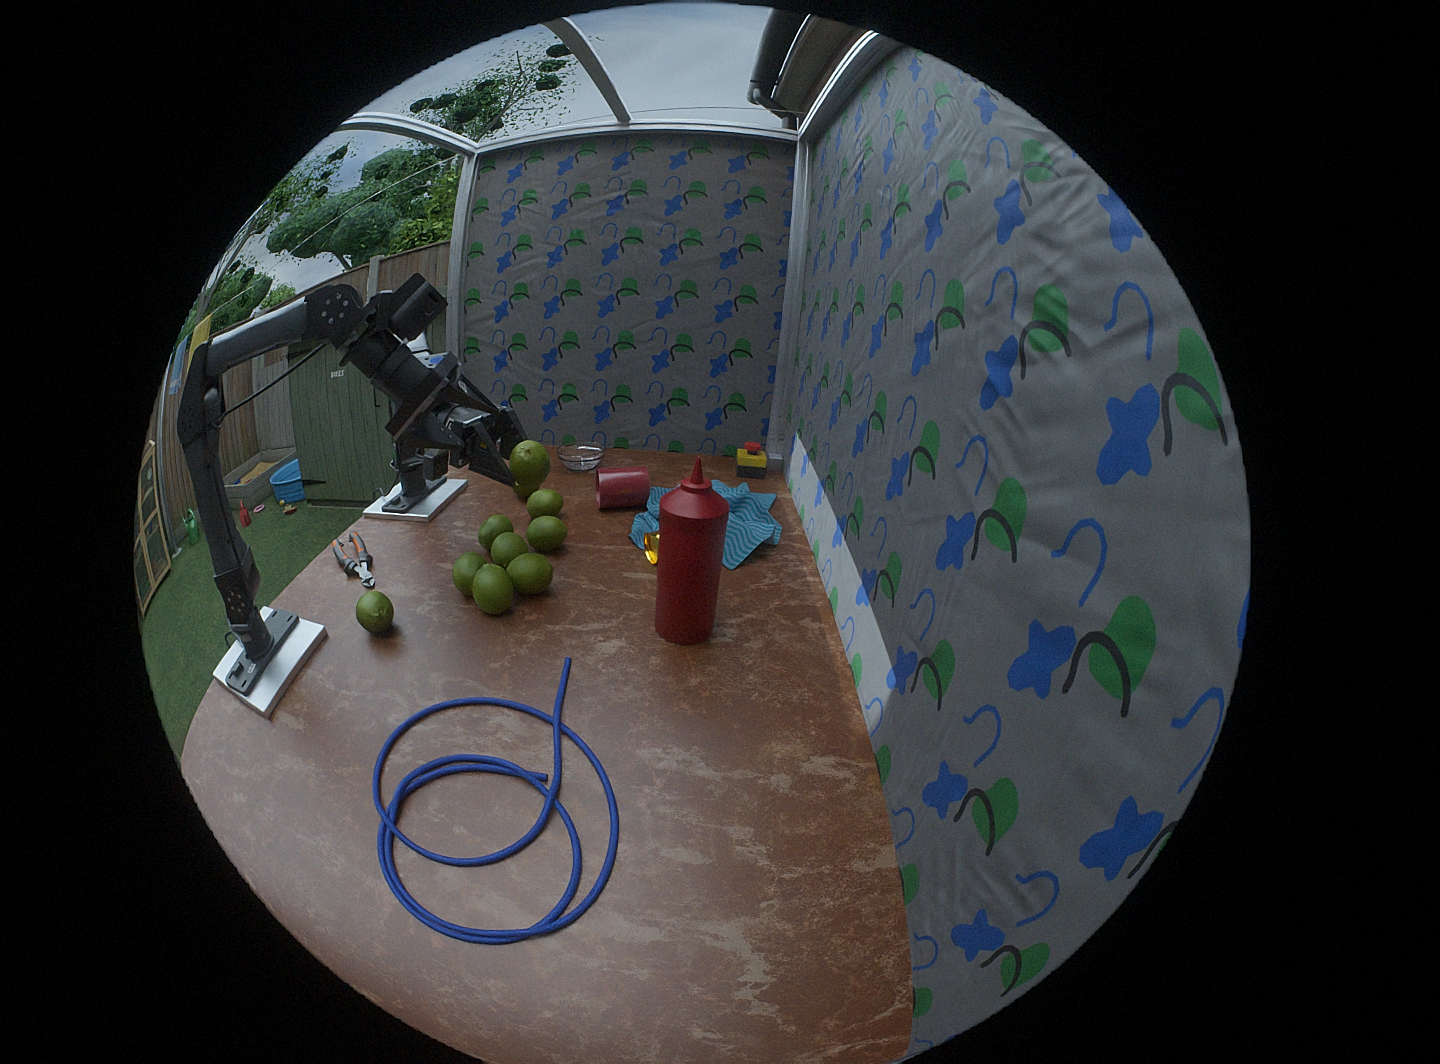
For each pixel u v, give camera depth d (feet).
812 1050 0.460
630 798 1.283
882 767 1.370
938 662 1.149
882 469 1.704
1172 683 0.317
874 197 1.515
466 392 1.539
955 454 1.139
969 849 0.748
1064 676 0.621
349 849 0.844
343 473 7.606
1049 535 0.723
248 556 1.225
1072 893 0.334
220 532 1.017
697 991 0.706
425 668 1.635
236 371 7.336
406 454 2.626
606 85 1.634
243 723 1.039
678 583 1.789
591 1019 0.579
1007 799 0.687
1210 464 0.241
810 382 2.980
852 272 1.983
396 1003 0.342
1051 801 0.543
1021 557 0.822
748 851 1.137
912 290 1.327
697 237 3.119
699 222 3.043
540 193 2.851
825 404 2.587
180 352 2.499
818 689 1.759
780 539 2.835
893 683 1.425
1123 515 0.495
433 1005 0.436
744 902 0.979
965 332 1.019
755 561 2.586
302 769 1.024
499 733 1.433
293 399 6.621
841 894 0.984
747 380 3.765
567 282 3.334
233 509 7.682
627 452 4.041
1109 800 0.379
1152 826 0.215
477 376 3.765
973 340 0.984
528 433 4.062
